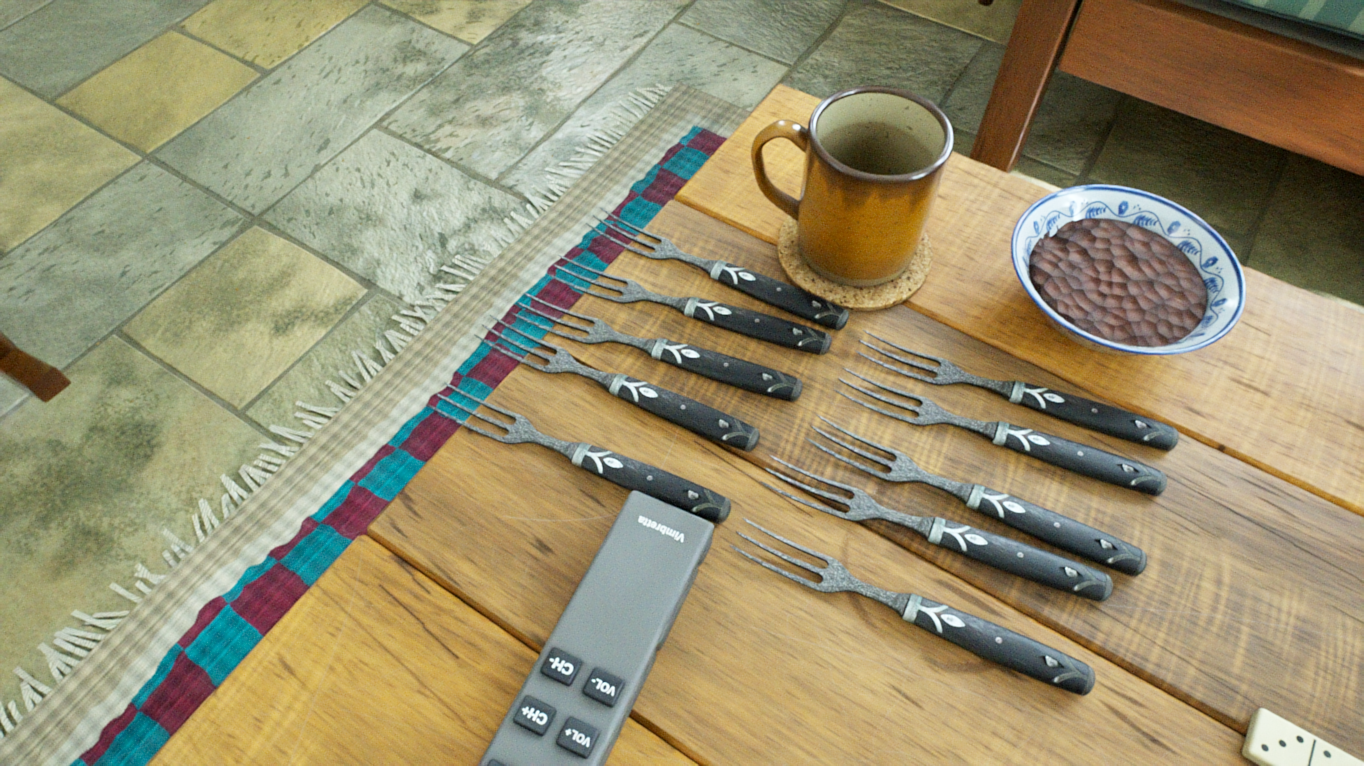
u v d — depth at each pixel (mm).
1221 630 437
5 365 947
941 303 555
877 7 1508
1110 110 1352
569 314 550
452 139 1325
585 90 1388
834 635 437
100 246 1208
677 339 540
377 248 1202
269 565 939
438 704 419
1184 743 408
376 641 436
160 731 845
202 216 1239
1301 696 419
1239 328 542
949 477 486
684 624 441
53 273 1181
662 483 474
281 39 1468
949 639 428
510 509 477
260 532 961
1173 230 542
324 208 1245
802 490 486
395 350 1105
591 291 559
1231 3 995
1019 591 449
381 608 446
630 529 445
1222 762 403
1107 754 405
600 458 484
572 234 1208
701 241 586
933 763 403
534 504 478
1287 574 453
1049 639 435
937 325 545
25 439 1036
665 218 598
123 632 900
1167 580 451
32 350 1109
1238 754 405
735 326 536
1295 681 423
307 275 1176
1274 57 958
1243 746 407
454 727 413
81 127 1346
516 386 522
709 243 585
